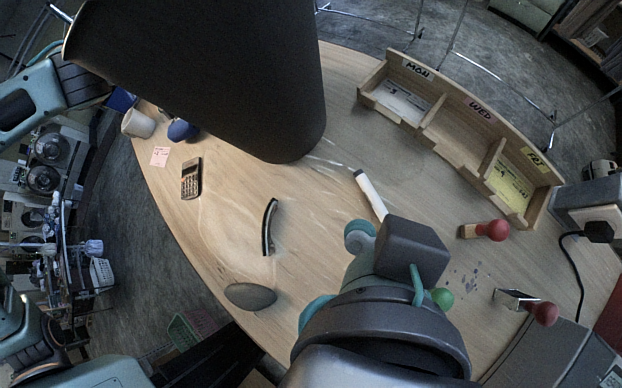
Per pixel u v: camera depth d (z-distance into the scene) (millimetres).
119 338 1545
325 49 356
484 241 215
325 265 269
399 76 286
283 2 72
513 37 1058
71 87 95
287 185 309
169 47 59
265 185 319
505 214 208
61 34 1324
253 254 300
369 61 323
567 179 757
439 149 255
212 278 310
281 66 112
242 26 69
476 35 1177
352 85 320
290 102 156
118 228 1856
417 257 68
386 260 73
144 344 1392
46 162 1757
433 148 255
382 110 290
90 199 2436
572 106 787
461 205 236
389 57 263
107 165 2352
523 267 185
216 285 305
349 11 1580
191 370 366
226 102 117
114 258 1793
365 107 304
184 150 397
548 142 856
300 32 101
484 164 218
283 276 280
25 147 1602
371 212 269
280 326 263
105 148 2544
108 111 3077
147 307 1462
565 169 774
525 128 938
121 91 1831
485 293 197
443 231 237
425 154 265
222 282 303
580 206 125
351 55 336
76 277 1669
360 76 320
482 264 209
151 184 414
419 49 1286
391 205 264
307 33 110
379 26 1438
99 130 3040
